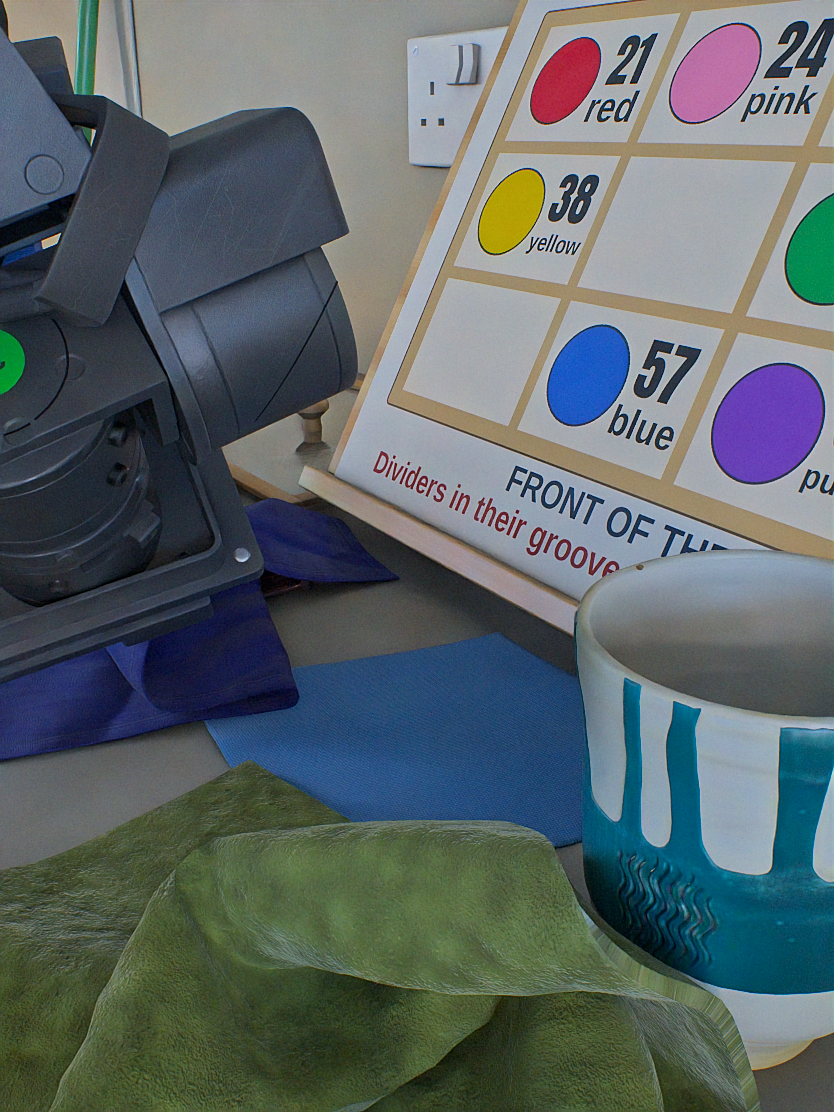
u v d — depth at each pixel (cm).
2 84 20.9
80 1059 19.7
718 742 18.6
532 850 20.0
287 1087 20.5
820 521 34.1
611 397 42.4
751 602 25.2
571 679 39.6
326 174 24.8
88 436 23.9
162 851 30.1
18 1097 21.3
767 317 37.6
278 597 47.2
